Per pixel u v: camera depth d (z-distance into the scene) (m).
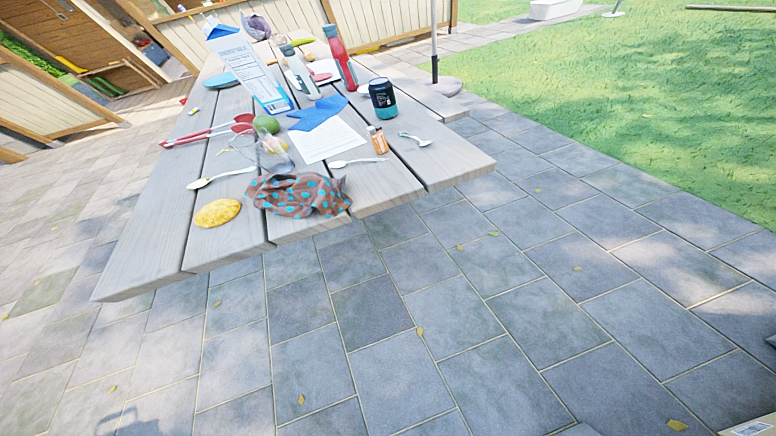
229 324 0.976
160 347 0.960
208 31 0.496
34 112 2.503
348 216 0.380
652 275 0.833
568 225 1.017
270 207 0.364
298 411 0.744
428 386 0.731
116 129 2.941
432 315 0.866
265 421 0.740
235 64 0.544
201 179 0.495
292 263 1.129
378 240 1.132
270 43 1.460
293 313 0.962
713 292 0.769
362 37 2.939
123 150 2.439
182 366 0.895
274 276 1.097
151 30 2.252
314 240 1.207
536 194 1.158
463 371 0.741
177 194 0.487
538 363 0.724
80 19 3.260
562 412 0.645
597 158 1.249
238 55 0.531
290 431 0.715
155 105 3.371
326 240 1.187
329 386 0.774
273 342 0.898
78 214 1.753
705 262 0.832
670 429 0.592
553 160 1.294
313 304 0.973
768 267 0.789
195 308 1.053
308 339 0.884
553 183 1.186
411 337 0.830
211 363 0.885
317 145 0.520
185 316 1.035
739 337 0.686
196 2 3.488
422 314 0.875
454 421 0.669
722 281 0.786
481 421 0.660
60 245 1.533
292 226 0.369
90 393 0.887
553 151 1.342
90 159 2.427
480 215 1.131
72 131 2.759
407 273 0.994
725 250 0.846
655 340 0.713
